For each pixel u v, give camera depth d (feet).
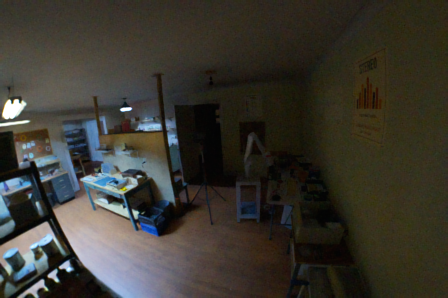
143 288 4.039
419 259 1.114
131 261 5.139
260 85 11.394
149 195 8.292
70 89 5.996
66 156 10.549
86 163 20.617
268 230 6.852
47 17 1.534
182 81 9.125
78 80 5.130
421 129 1.382
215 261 5.347
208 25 3.168
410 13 1.152
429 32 0.973
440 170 1.068
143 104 15.551
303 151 11.043
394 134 1.972
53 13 1.519
